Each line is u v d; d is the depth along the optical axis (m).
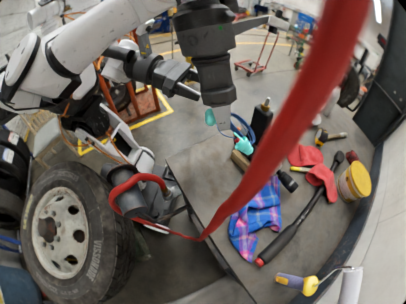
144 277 0.920
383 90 0.391
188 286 0.903
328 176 0.407
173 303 0.767
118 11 0.102
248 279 0.291
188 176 0.449
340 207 0.378
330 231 0.338
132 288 0.848
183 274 0.960
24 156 1.033
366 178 0.331
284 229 0.342
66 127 0.518
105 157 1.516
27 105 0.123
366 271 0.129
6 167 0.680
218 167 0.467
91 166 1.448
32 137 1.703
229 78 0.206
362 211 0.312
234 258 0.326
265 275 0.293
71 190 0.528
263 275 0.294
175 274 0.957
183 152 0.493
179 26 0.156
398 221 0.124
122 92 1.737
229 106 0.242
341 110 0.704
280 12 0.139
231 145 0.512
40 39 0.076
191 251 1.070
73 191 0.525
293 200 0.407
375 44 3.292
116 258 0.400
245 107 1.976
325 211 0.378
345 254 0.231
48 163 1.434
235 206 0.124
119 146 0.661
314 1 5.395
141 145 1.607
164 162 1.502
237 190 0.113
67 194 0.540
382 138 0.509
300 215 0.356
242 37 4.243
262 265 0.291
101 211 0.477
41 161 1.048
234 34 0.177
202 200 0.412
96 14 0.092
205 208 0.400
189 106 1.950
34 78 0.092
